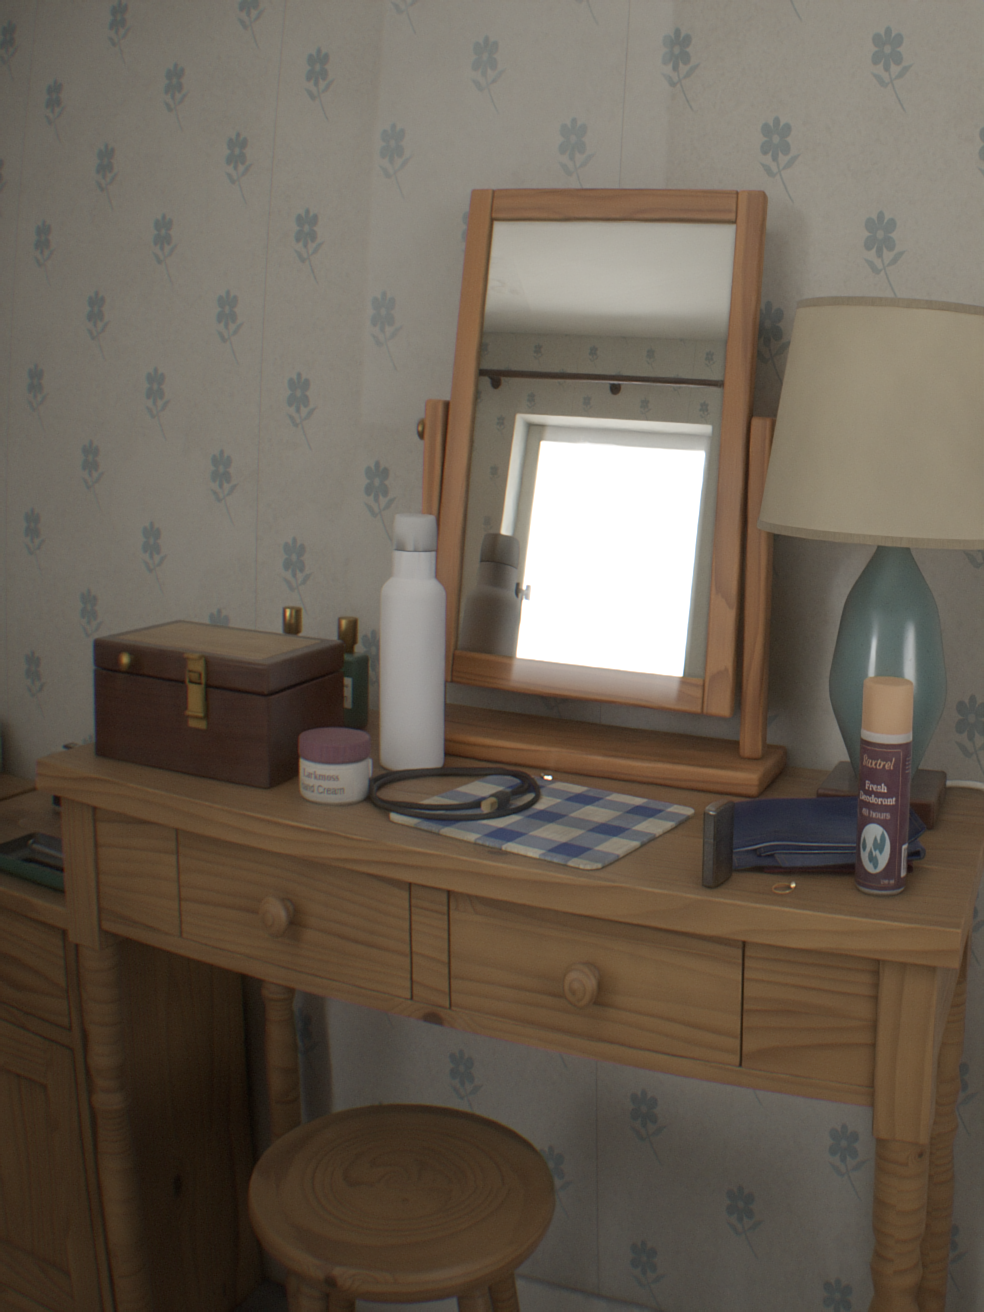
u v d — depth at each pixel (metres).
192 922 1.190
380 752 1.351
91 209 1.708
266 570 1.657
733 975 1.089
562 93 1.570
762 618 1.417
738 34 1.530
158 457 1.689
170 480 1.685
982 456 1.248
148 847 1.198
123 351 1.699
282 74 1.643
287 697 1.259
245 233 1.656
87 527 1.716
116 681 1.240
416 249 1.609
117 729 1.241
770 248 1.527
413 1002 1.145
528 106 1.578
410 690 1.335
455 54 1.596
